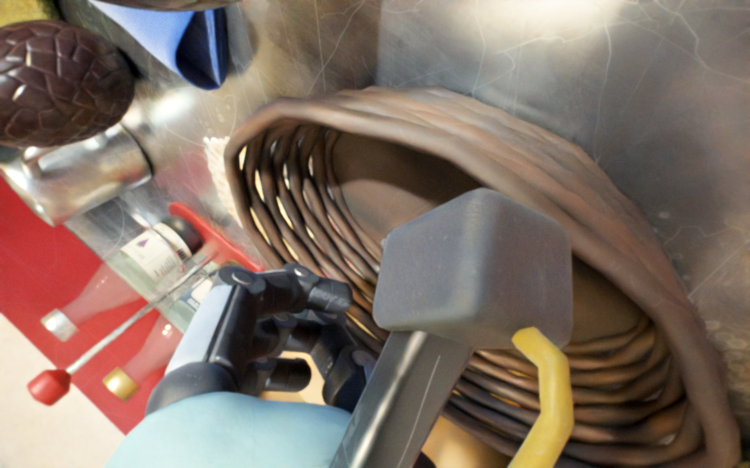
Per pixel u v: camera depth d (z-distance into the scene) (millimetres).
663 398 150
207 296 120
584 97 139
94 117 288
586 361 197
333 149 229
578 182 119
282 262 235
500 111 145
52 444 434
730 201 133
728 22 108
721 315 158
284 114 141
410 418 59
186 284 547
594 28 126
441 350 56
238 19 217
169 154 386
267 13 202
